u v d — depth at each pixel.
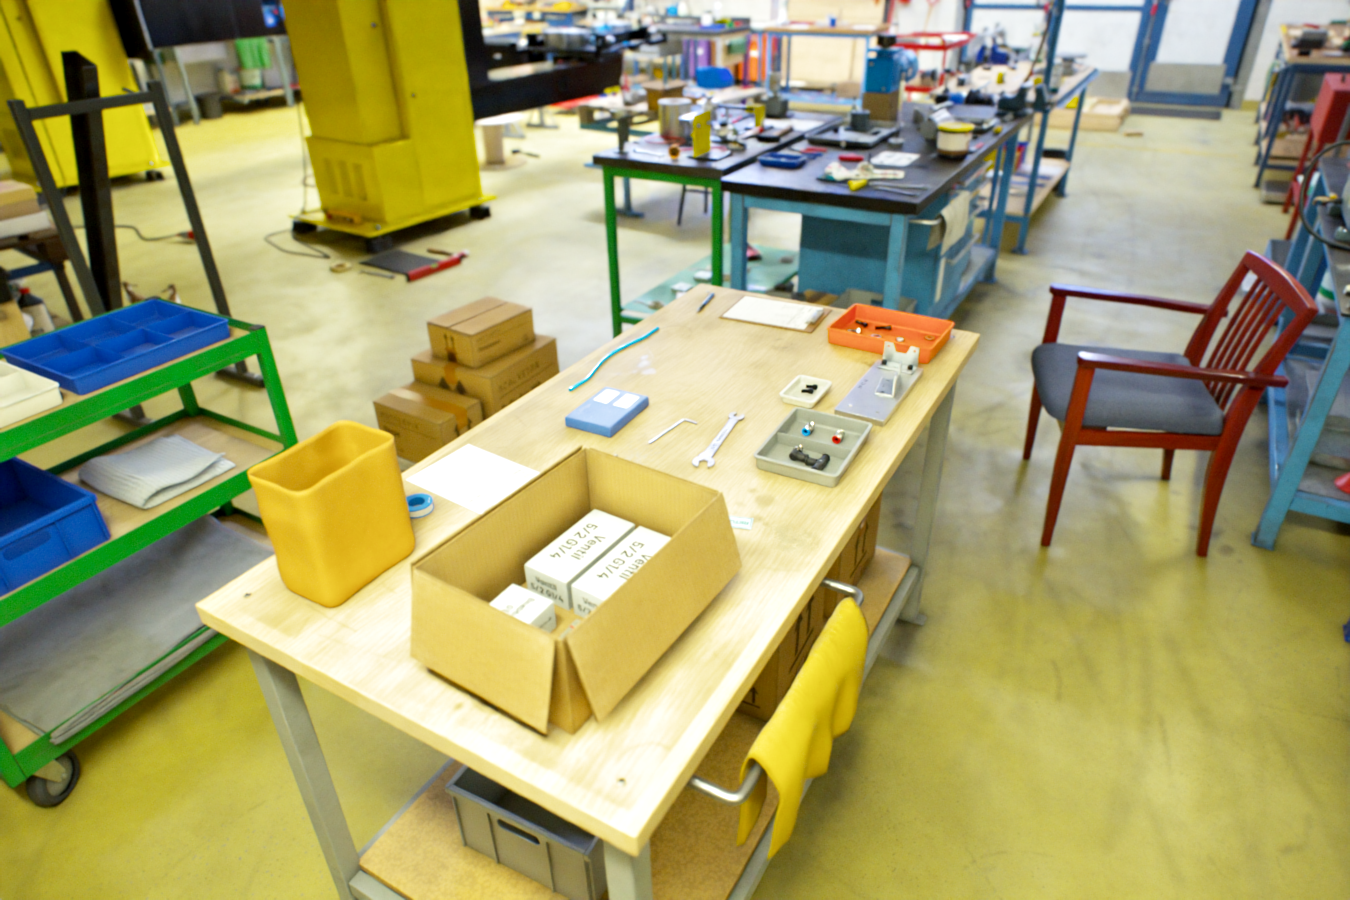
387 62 5.247
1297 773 1.946
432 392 2.931
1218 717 2.089
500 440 1.603
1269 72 6.322
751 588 1.223
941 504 2.895
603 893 1.505
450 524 1.373
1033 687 2.183
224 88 10.149
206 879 1.772
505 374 2.904
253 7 7.338
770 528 1.347
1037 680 2.203
